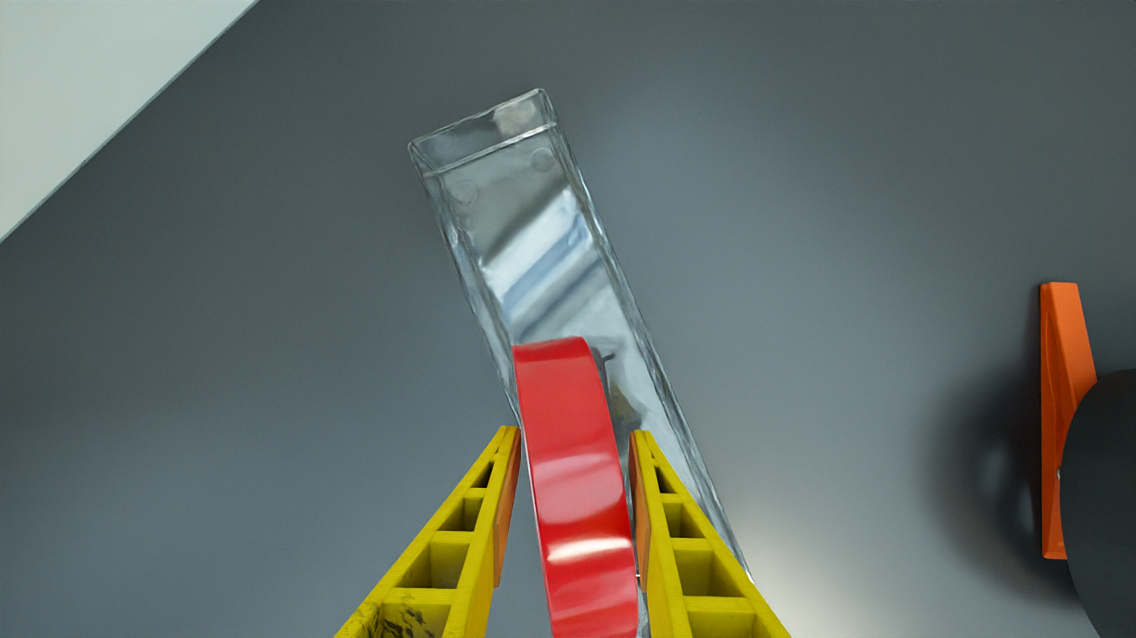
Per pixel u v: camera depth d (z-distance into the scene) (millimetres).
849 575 339
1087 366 325
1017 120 356
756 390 348
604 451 131
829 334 349
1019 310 348
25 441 354
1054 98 357
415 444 349
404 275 357
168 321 358
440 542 104
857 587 338
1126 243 350
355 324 355
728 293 352
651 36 365
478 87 365
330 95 366
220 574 346
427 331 354
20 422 355
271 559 346
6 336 359
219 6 356
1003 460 342
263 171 363
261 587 345
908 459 343
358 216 360
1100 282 348
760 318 351
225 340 356
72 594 347
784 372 348
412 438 350
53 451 354
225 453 351
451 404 351
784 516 342
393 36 368
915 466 343
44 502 351
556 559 126
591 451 131
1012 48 360
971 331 348
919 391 346
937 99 358
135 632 345
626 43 365
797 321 350
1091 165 353
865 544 340
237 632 344
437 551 105
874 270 351
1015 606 336
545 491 127
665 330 351
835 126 358
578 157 360
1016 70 358
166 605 346
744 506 343
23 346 359
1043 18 361
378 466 349
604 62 364
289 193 362
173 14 338
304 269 358
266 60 369
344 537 346
